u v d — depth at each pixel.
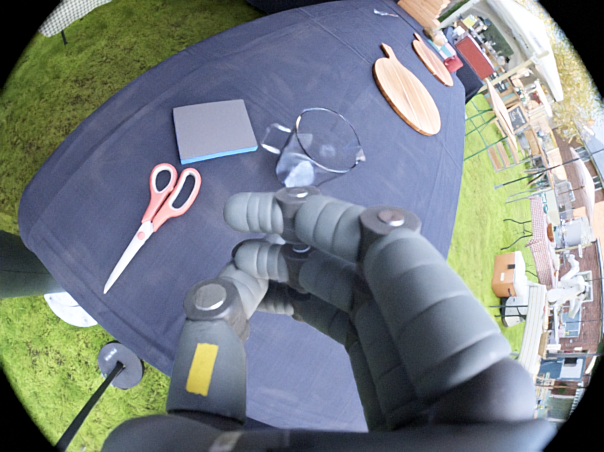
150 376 0.754
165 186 0.292
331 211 0.068
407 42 0.794
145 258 0.264
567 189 6.029
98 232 0.239
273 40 0.432
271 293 0.104
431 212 0.532
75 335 0.625
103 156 0.254
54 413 0.417
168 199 0.282
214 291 0.083
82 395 0.551
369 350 0.057
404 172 0.512
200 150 0.309
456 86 0.942
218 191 0.324
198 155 0.306
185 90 0.325
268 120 0.382
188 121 0.307
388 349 0.052
